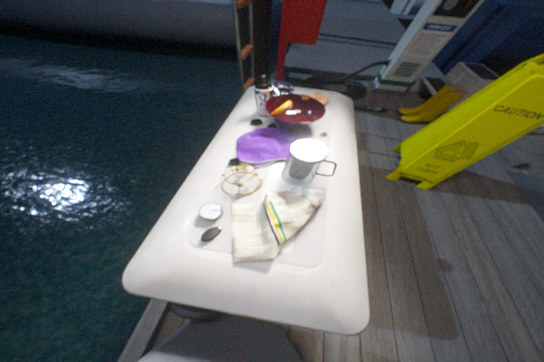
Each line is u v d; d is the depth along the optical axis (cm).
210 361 39.1
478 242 100.2
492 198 119.3
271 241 34.2
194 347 43.8
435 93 167.3
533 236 103.9
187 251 36.5
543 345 74.2
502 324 77.9
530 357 71.8
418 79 214.5
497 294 84.9
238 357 42.8
